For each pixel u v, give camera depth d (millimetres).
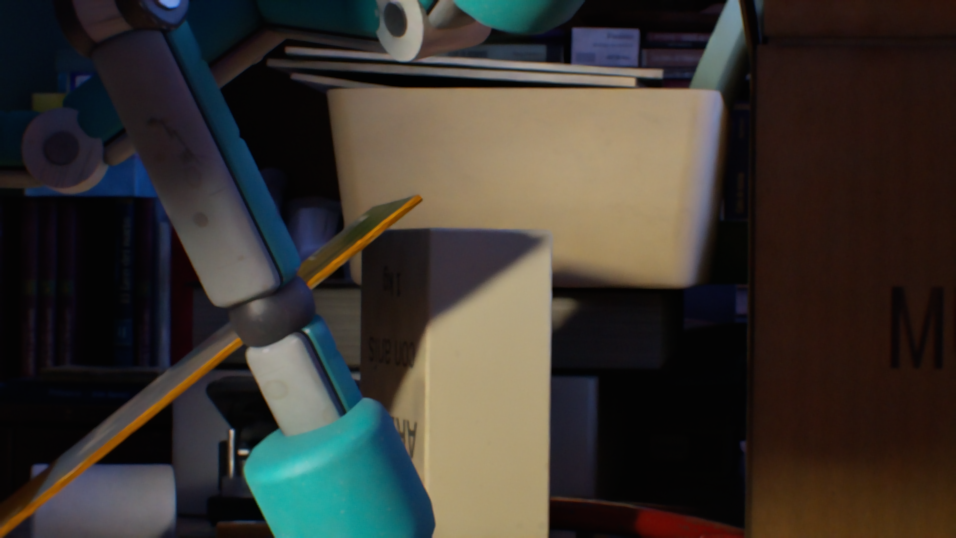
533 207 1324
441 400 964
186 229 339
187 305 3155
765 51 692
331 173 3353
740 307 2903
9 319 3212
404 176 1331
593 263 1323
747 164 3092
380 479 339
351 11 347
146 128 334
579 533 1177
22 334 3166
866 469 688
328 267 859
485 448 970
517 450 975
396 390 1003
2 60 3439
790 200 690
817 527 689
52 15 3429
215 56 368
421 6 334
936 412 686
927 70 686
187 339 3155
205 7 369
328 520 338
